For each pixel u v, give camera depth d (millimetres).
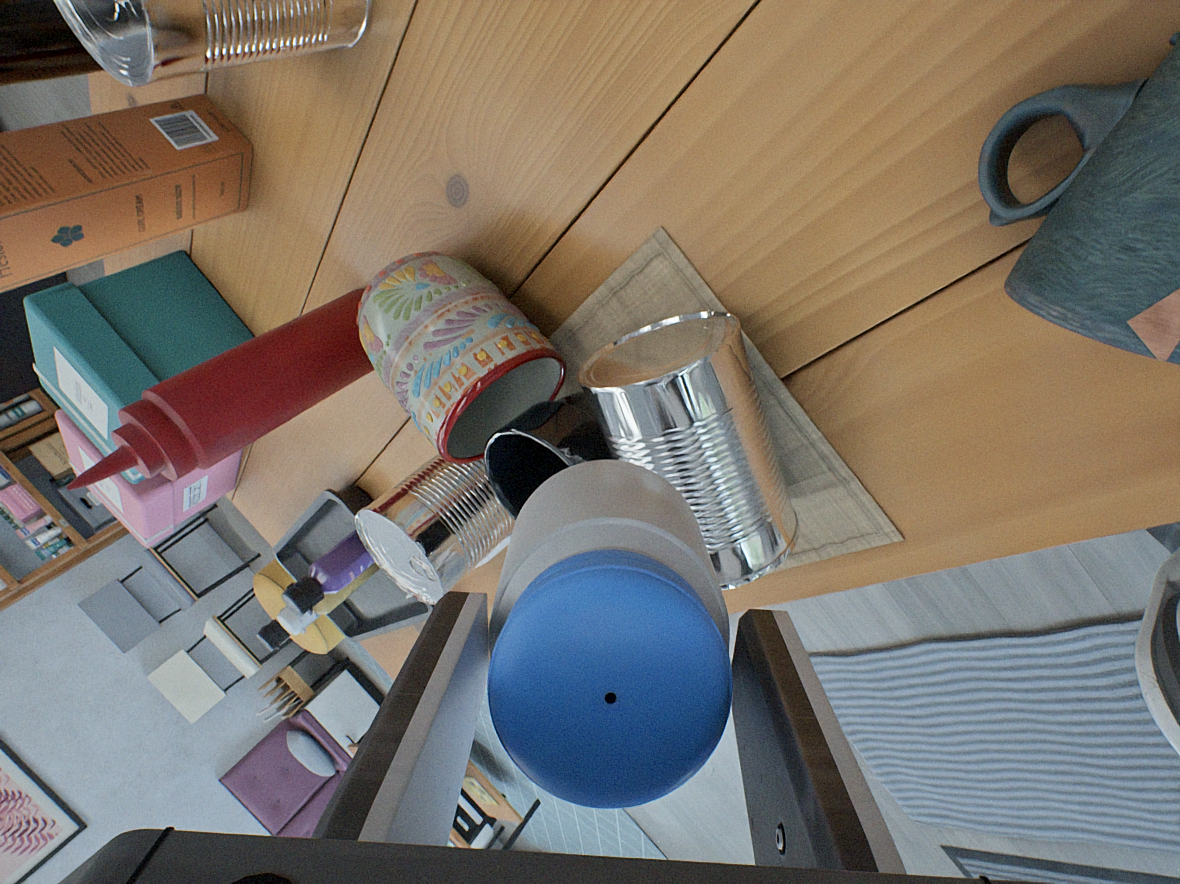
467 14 294
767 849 92
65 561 3761
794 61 231
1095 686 1199
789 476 334
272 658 4417
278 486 802
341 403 580
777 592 390
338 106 373
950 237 233
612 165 294
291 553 885
